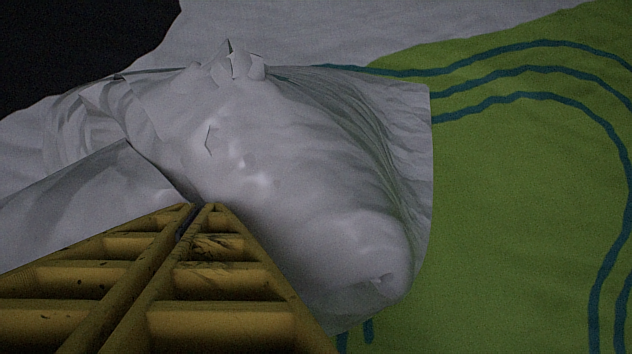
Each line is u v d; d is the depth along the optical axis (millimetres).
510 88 397
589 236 347
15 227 132
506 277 331
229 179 129
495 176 363
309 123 136
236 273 82
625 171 371
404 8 427
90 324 63
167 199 123
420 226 329
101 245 95
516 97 394
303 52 400
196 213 117
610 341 317
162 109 128
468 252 337
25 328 69
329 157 130
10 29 391
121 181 128
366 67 398
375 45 408
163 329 69
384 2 428
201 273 82
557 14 434
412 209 329
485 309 321
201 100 128
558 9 437
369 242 117
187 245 92
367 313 148
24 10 400
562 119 388
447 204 351
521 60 410
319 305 152
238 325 69
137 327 65
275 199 128
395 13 424
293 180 125
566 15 434
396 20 420
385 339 310
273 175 126
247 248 95
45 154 274
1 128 356
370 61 400
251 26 408
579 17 434
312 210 121
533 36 422
